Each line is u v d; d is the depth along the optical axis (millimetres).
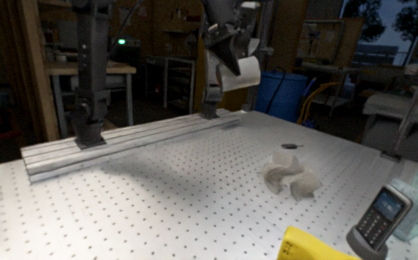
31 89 1944
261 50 556
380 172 702
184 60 3315
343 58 5702
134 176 566
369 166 734
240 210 483
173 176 581
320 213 497
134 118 3303
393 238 446
